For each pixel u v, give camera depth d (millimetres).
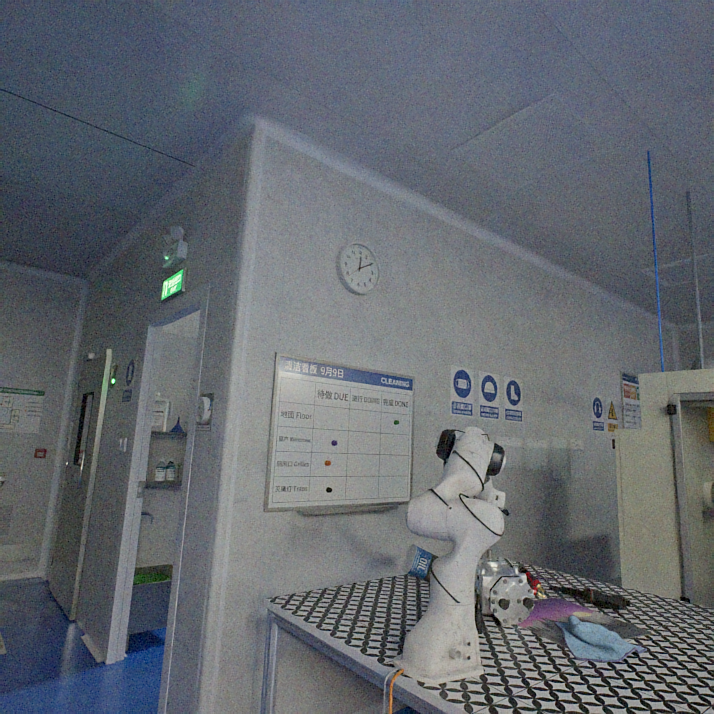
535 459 3767
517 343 3795
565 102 2274
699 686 1137
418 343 3077
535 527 3679
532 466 3735
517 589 1496
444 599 1202
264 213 2458
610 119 2375
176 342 4068
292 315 2498
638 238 3648
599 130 2458
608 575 4317
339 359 2661
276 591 2275
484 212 3358
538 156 2666
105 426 3841
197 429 2448
